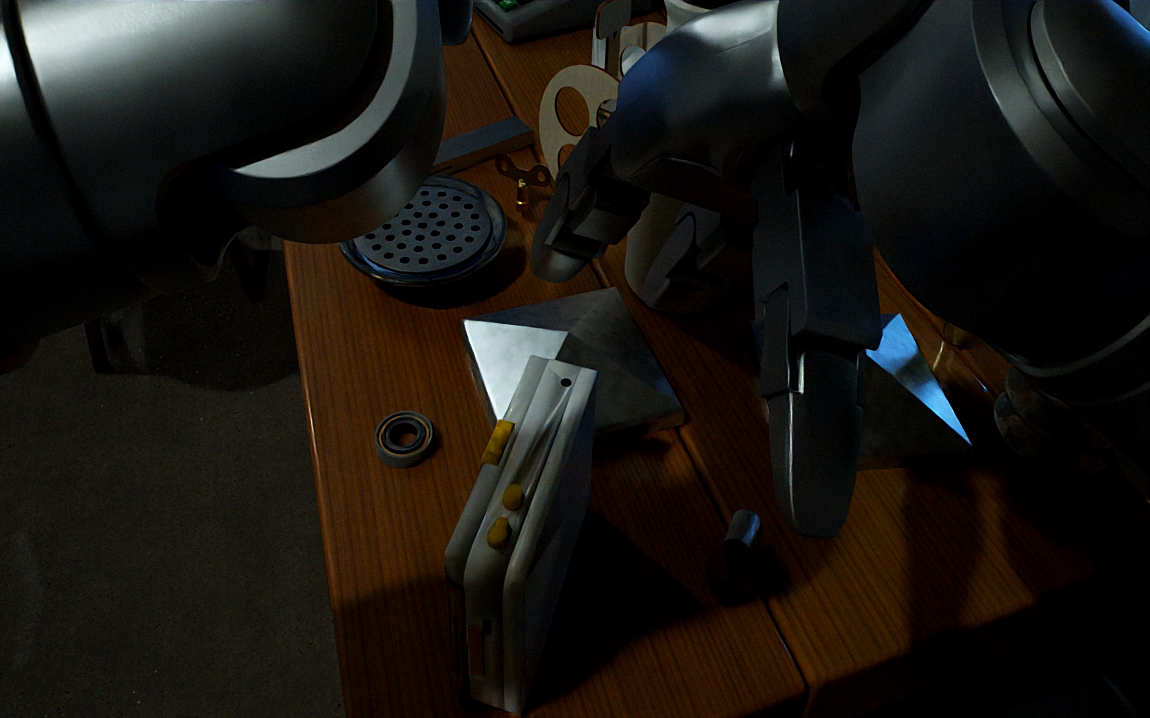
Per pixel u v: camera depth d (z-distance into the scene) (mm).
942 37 174
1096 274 173
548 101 598
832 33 209
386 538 423
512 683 347
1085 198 157
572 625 397
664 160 273
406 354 513
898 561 433
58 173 140
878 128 186
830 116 224
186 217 192
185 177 194
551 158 620
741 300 569
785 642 404
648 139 271
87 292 155
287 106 145
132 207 145
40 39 136
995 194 164
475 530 326
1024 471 480
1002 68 159
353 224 177
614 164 289
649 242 531
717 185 283
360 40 147
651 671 384
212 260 182
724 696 378
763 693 380
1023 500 466
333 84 146
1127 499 470
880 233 185
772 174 251
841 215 243
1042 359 205
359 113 151
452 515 435
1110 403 182
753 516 426
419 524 430
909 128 176
